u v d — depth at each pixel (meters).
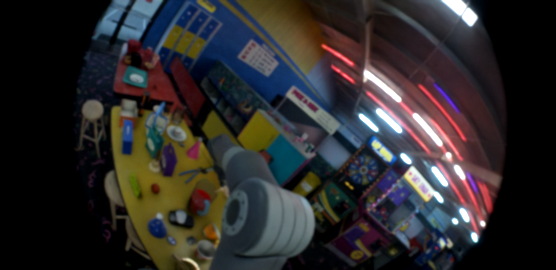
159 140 0.704
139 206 0.431
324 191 2.360
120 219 0.542
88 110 0.490
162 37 2.414
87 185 0.366
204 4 2.700
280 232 0.140
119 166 0.460
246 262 0.126
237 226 0.139
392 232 1.810
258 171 0.236
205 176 0.971
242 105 3.508
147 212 0.448
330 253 1.980
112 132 0.521
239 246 0.128
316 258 1.738
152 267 0.463
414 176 1.773
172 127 1.056
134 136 0.681
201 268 0.421
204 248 0.514
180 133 1.100
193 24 2.613
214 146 0.447
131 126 0.605
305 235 0.161
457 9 0.730
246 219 0.141
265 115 2.941
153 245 0.341
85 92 0.665
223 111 3.709
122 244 0.385
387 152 2.230
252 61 5.589
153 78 1.298
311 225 0.172
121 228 0.490
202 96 1.691
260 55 5.652
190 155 0.990
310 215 0.181
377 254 2.284
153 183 0.565
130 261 0.328
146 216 0.427
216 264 0.130
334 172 2.975
